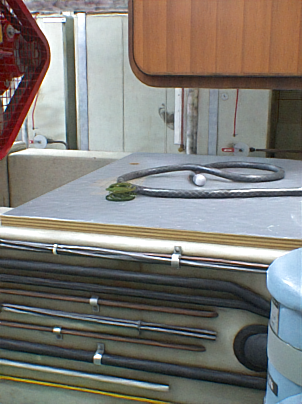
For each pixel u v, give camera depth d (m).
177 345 0.767
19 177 1.599
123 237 0.775
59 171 1.560
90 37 2.501
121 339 0.788
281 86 1.167
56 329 0.814
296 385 0.464
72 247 0.775
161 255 0.743
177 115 2.470
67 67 2.585
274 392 0.491
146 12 1.240
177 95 2.450
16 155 1.589
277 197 0.957
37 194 1.596
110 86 2.527
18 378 0.859
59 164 1.555
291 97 2.825
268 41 1.130
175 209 0.867
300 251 0.499
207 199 0.939
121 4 1.913
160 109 2.487
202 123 2.450
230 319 0.745
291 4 1.095
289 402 0.281
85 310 0.803
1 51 1.273
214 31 1.177
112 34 2.470
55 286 0.792
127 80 2.499
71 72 2.634
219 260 0.718
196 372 0.761
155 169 1.136
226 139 2.438
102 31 2.479
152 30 1.242
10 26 1.370
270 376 0.503
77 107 2.595
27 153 1.597
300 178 1.137
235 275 0.729
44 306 0.821
